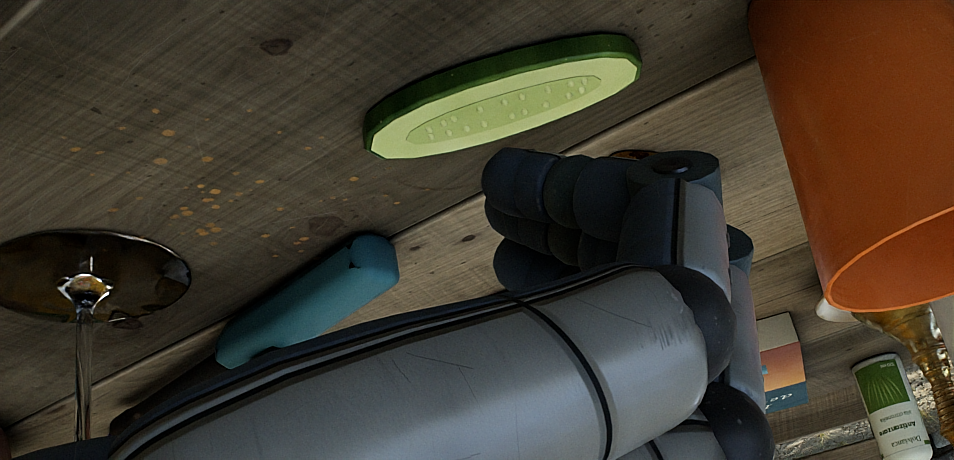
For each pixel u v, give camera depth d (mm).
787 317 570
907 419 684
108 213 332
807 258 495
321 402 81
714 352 97
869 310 271
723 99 334
